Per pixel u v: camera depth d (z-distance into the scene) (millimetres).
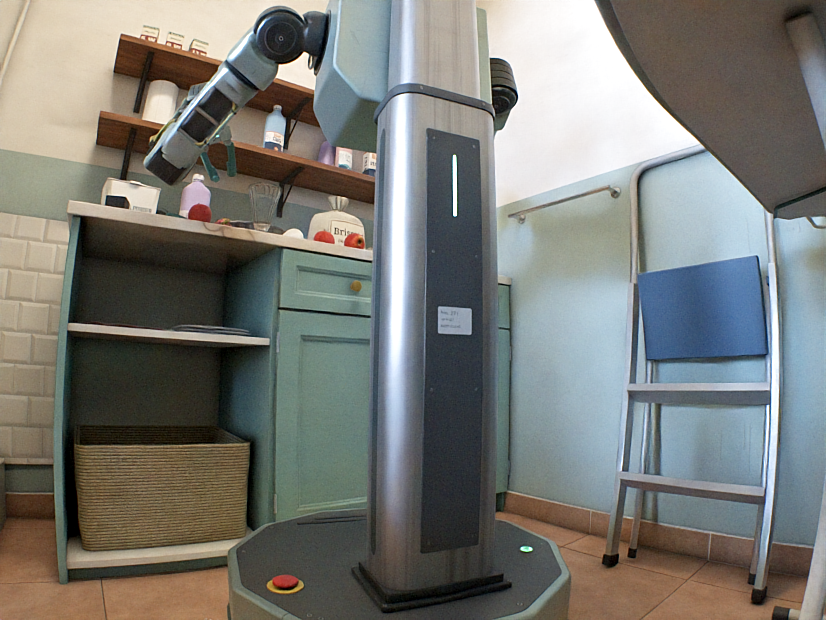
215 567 1110
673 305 1214
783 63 373
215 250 1342
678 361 1274
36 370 1293
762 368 1075
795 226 1032
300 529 773
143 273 1542
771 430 916
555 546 699
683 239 1295
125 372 1470
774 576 926
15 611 702
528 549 685
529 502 1634
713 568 1042
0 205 1268
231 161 1205
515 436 1739
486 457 579
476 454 572
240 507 1219
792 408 997
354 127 806
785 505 968
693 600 892
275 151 1656
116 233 1147
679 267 1196
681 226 1303
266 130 1748
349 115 768
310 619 467
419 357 561
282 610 484
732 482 1093
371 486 582
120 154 1530
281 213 1891
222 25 1801
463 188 613
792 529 940
